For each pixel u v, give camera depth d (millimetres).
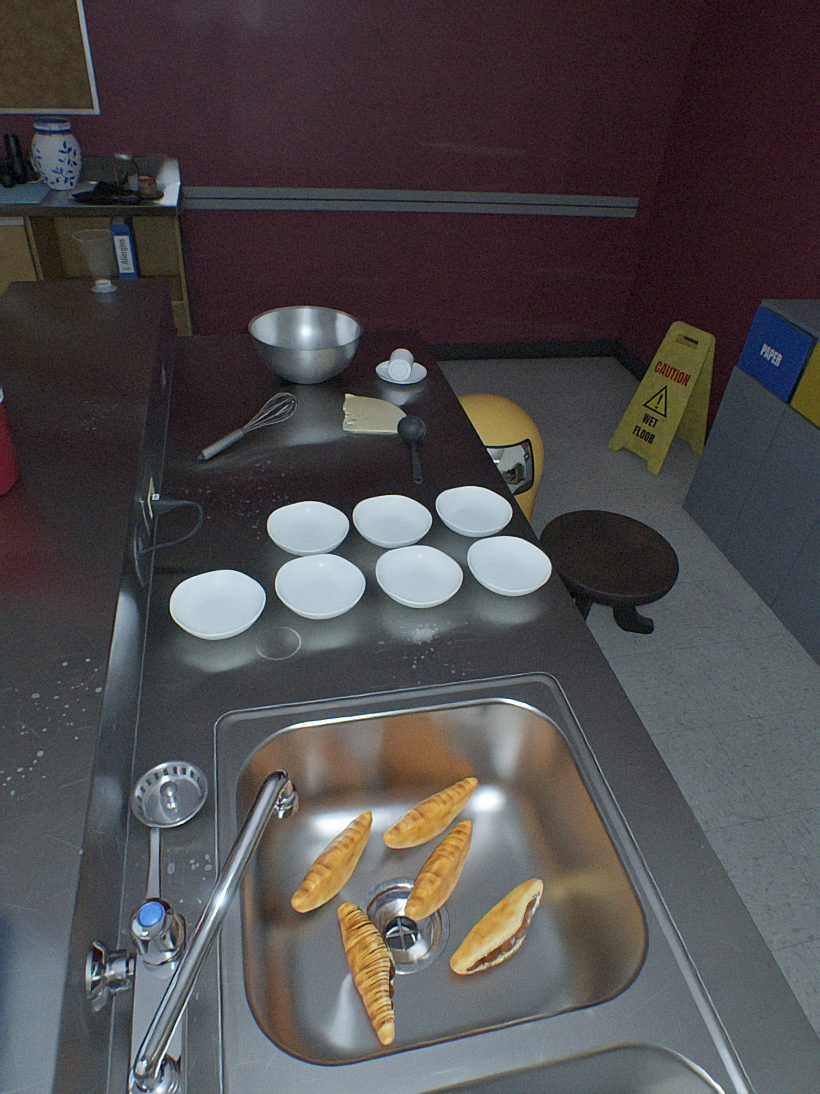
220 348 1730
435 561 1109
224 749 834
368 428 1456
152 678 913
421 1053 604
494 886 917
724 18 2976
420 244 3539
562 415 3546
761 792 1891
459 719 929
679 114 3358
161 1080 478
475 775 1006
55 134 2739
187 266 2999
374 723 895
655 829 792
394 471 1343
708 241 3247
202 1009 620
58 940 523
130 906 686
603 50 3152
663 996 652
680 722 2064
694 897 732
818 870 1721
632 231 3733
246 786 824
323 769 927
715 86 3084
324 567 1083
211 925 491
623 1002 647
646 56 3204
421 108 3150
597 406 3654
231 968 647
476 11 2955
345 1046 761
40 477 998
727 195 3087
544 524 2799
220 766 815
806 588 2303
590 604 2221
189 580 1015
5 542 882
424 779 989
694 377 2955
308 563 1077
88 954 558
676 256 3501
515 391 3723
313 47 2914
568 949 849
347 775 946
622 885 753
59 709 690
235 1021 613
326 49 2929
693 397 3159
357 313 3695
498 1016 795
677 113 3373
